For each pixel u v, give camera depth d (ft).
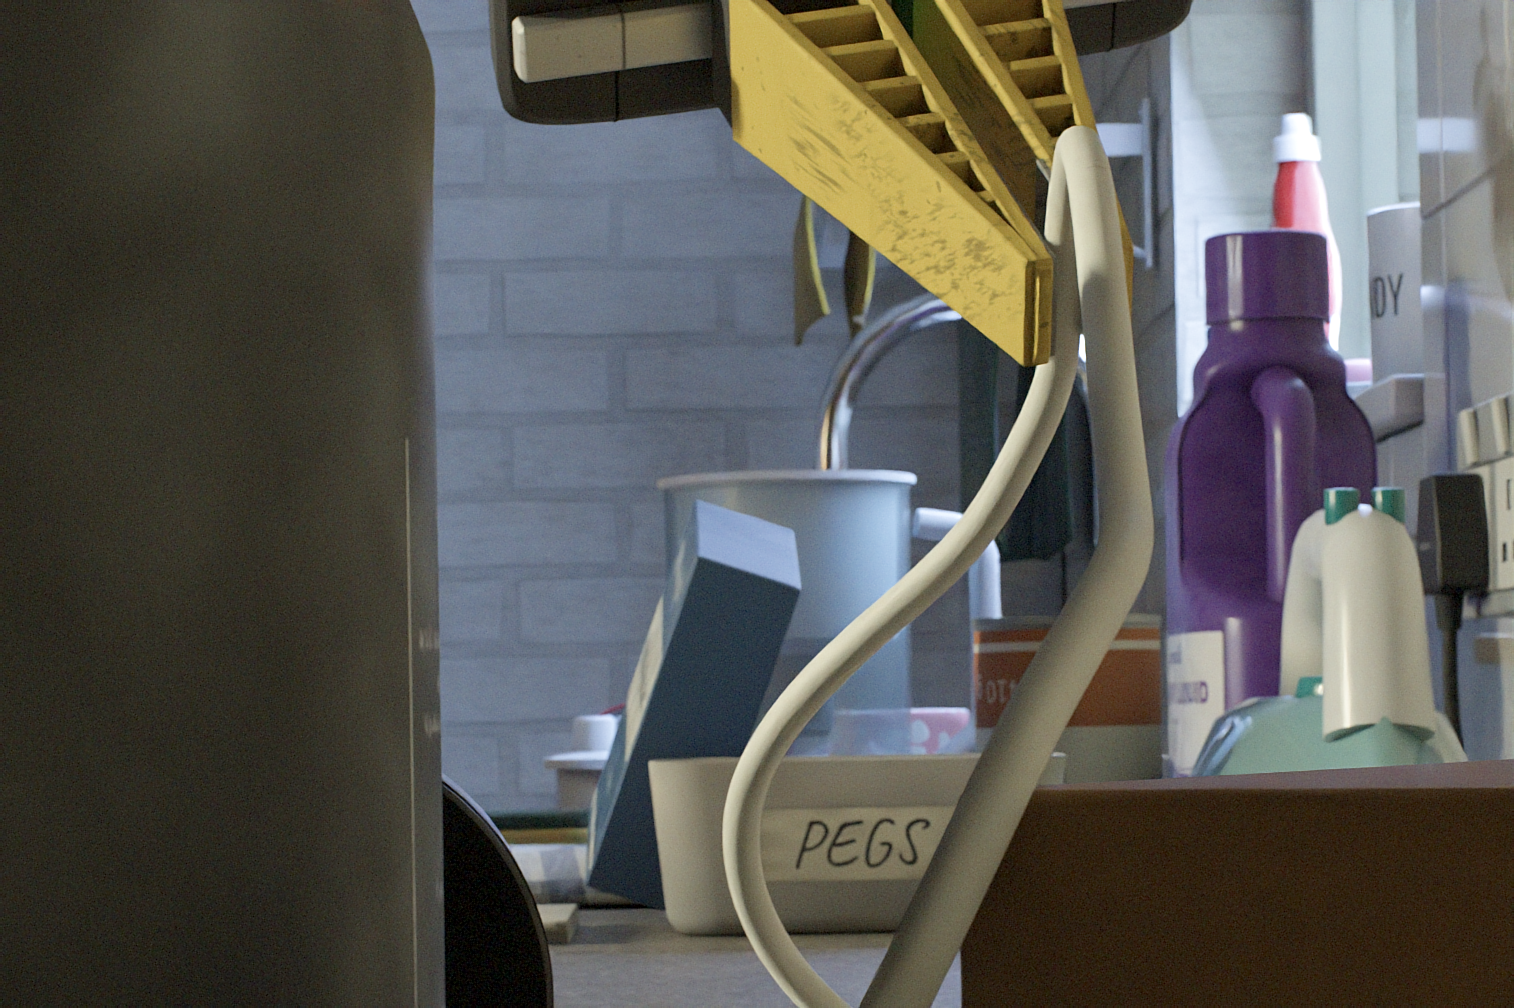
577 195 12.672
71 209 1.149
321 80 1.243
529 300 12.652
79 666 1.145
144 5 1.171
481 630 12.618
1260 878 1.185
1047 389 1.925
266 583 1.208
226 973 1.186
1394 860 1.160
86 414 1.150
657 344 12.665
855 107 1.986
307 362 1.232
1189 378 9.517
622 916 4.737
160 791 1.166
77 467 1.147
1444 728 4.519
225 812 1.188
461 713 12.607
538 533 12.631
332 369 1.246
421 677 1.320
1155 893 1.205
